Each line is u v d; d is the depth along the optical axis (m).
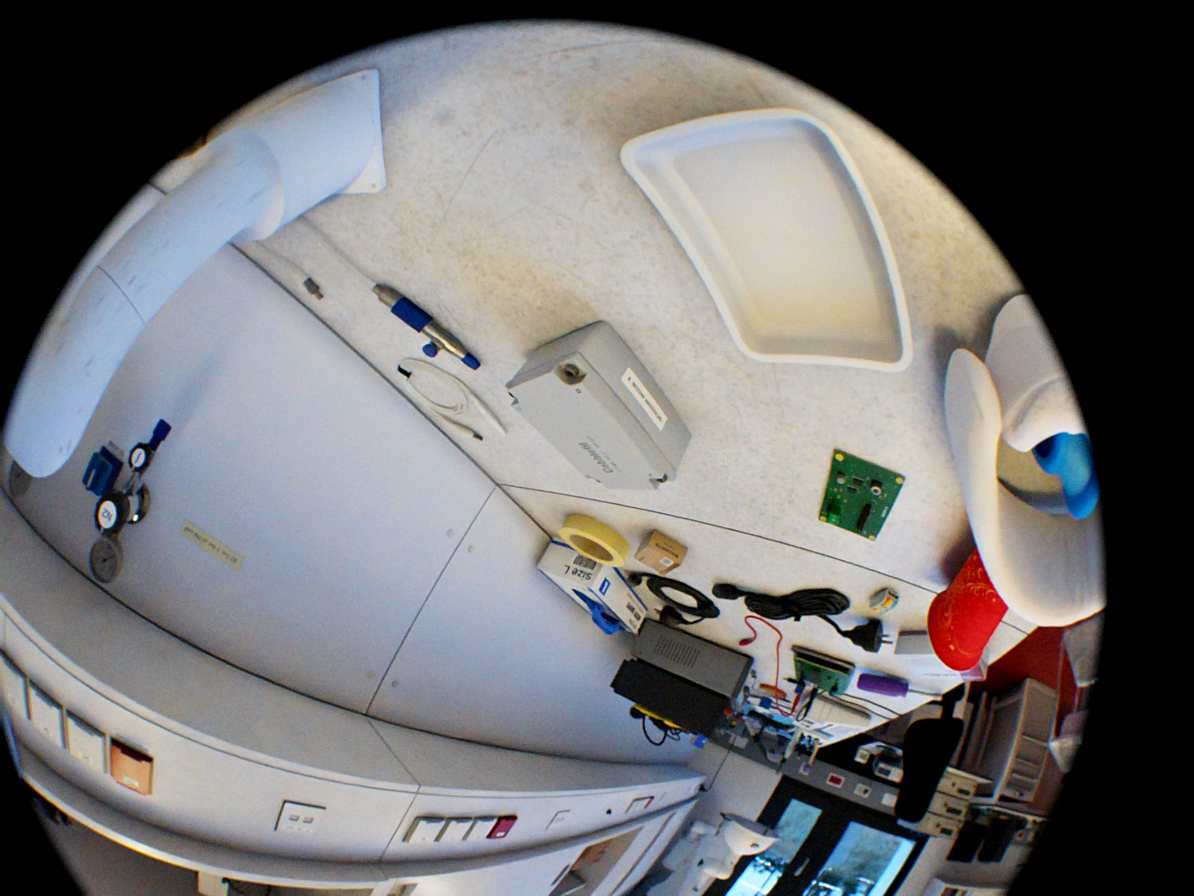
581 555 0.684
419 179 0.127
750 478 0.284
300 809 0.303
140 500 0.226
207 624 0.342
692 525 0.415
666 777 1.442
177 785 0.192
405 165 0.114
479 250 0.188
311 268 0.241
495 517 0.640
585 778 0.888
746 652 0.755
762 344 0.153
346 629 0.498
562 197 0.127
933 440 0.122
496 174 0.119
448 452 0.542
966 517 0.135
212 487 0.314
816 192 0.055
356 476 0.454
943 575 0.192
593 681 1.013
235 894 0.342
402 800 0.412
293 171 0.067
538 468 0.492
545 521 0.678
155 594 0.277
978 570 0.122
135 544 0.244
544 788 0.671
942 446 0.119
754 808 2.178
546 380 0.222
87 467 0.158
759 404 0.208
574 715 0.996
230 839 0.235
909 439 0.139
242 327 0.268
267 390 0.329
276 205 0.088
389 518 0.506
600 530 0.547
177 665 0.266
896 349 0.093
